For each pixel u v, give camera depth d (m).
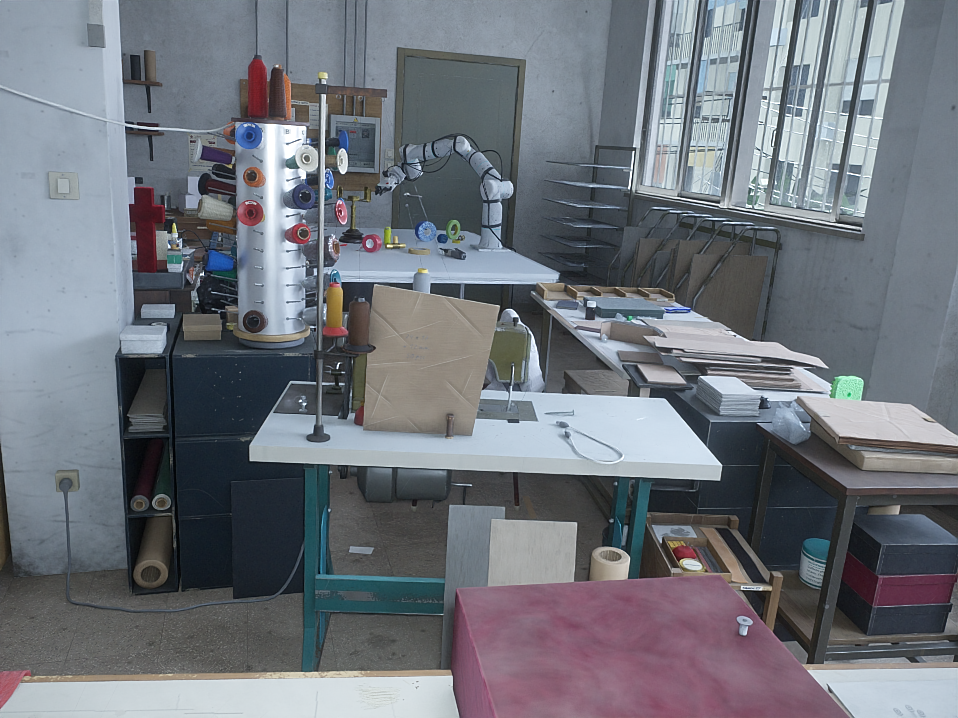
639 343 3.178
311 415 2.153
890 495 1.957
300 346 2.605
